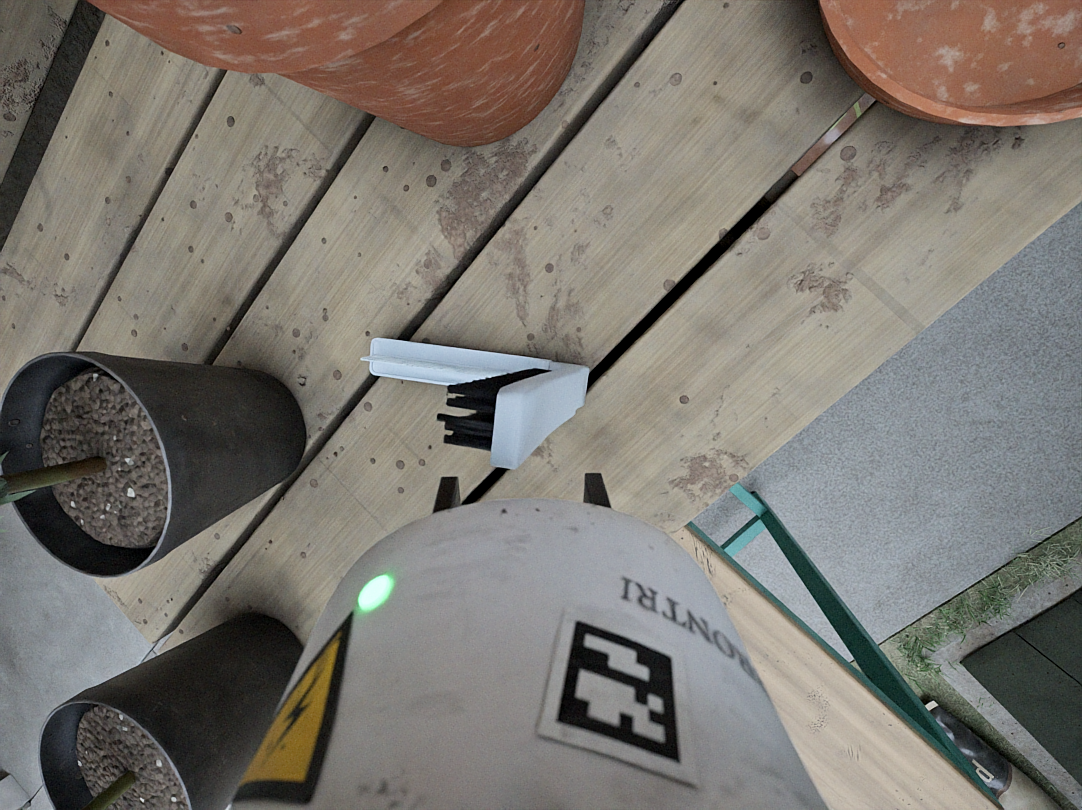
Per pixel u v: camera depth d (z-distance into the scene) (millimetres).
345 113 251
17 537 1708
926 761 342
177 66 273
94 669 1712
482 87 166
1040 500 918
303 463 304
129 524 214
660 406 234
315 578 304
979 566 961
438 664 50
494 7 127
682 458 235
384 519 284
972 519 951
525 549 65
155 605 345
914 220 197
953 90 181
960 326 907
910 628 1012
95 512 218
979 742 982
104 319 315
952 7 177
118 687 233
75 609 1688
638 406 237
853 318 208
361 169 254
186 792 217
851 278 205
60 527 226
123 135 290
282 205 269
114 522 216
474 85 162
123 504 212
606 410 241
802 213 206
